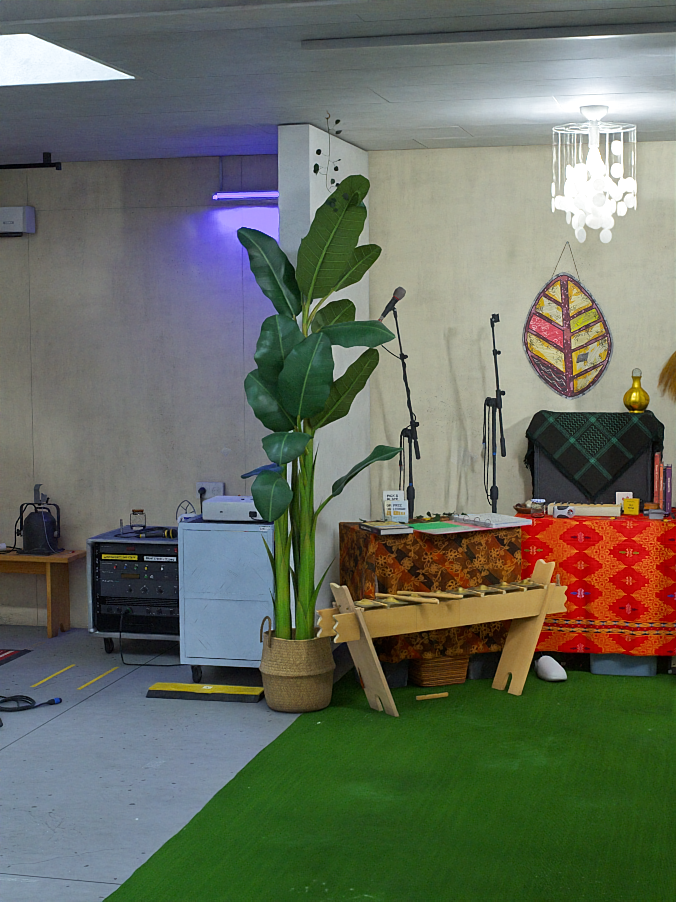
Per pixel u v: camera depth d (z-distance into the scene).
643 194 7.516
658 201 7.501
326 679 6.569
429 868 4.655
